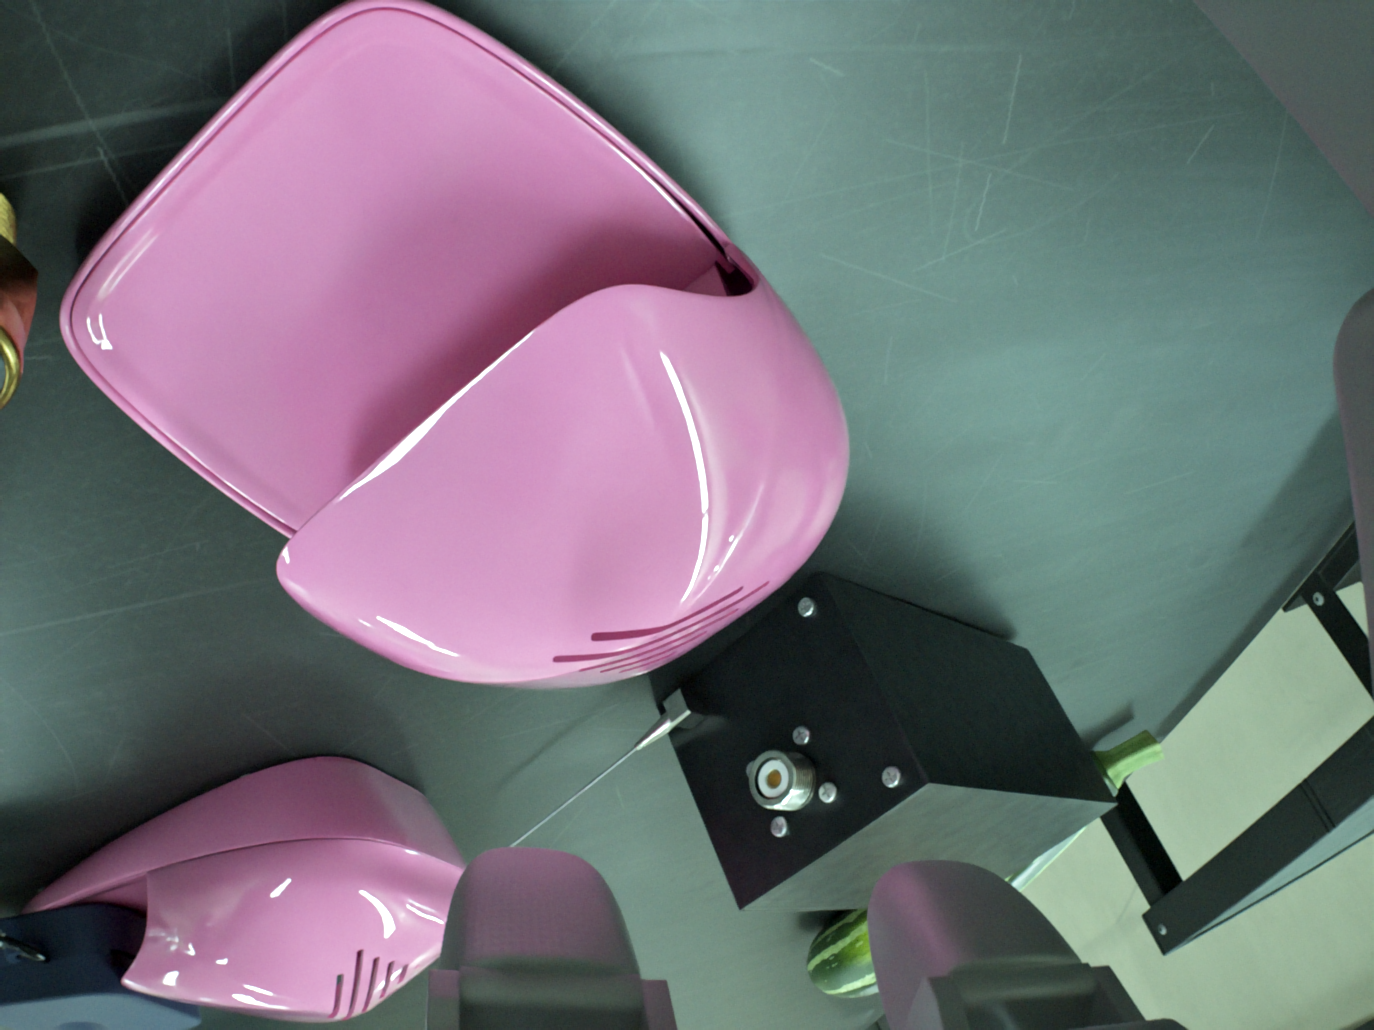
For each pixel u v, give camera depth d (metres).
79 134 0.146
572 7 0.164
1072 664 0.470
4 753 0.247
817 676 0.313
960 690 0.341
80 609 0.221
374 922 0.281
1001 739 0.339
